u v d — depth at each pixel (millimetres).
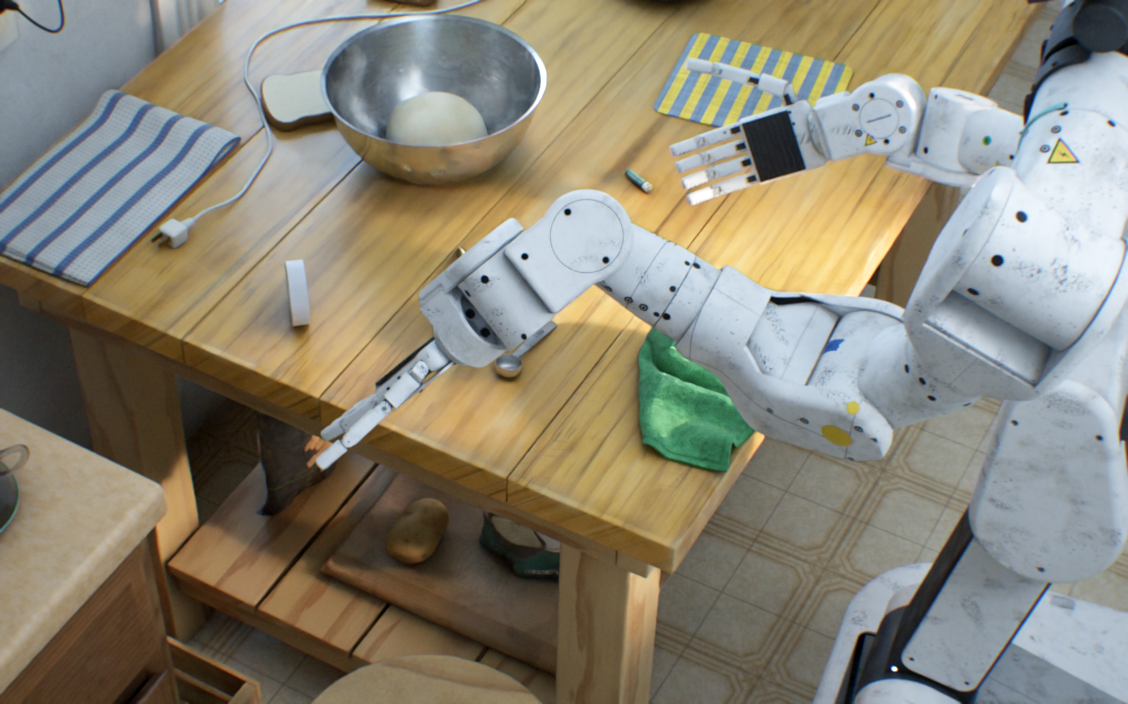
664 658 2833
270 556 2703
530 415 2094
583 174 2391
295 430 2676
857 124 2179
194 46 2583
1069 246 1488
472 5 2656
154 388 2513
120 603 1859
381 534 2710
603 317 2206
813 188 2377
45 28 2251
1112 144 1523
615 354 2163
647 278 1758
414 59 2457
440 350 1824
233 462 3104
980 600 2052
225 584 2665
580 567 2208
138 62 2652
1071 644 2375
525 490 2024
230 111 2478
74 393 2798
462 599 2628
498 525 2613
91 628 1825
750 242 2302
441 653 2586
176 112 2476
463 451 2054
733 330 1752
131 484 1829
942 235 1584
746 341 1752
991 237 1487
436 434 2072
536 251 1739
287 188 2366
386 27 2423
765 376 1743
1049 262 1486
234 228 2311
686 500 2008
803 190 2374
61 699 1819
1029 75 3896
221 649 2834
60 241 2280
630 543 1990
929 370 1612
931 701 2158
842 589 2929
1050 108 1554
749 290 1769
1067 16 1664
